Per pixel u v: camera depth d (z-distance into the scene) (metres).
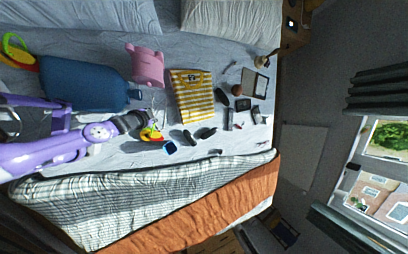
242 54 0.563
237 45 0.537
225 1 0.363
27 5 0.218
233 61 0.557
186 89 0.476
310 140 1.183
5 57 0.267
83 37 0.322
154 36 0.399
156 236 0.634
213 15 0.378
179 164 0.622
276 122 1.635
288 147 1.483
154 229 0.611
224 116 0.641
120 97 0.389
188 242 0.759
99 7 0.261
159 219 0.614
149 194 0.538
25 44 0.265
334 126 1.001
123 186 0.463
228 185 0.741
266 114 0.775
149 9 0.314
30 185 0.347
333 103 0.963
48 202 0.356
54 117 0.302
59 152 0.159
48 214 0.373
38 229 0.807
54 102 0.290
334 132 1.012
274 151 0.875
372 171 0.839
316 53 0.971
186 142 0.597
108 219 0.497
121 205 0.500
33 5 0.220
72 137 0.168
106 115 0.422
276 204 2.086
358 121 0.827
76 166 0.429
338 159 1.027
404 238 0.720
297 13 0.645
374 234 0.790
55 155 0.157
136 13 0.302
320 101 1.061
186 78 0.461
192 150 0.627
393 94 0.543
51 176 0.400
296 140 1.343
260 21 0.435
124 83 0.386
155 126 0.510
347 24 0.720
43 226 0.842
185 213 0.666
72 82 0.316
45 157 0.146
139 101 0.453
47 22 0.253
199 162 0.617
